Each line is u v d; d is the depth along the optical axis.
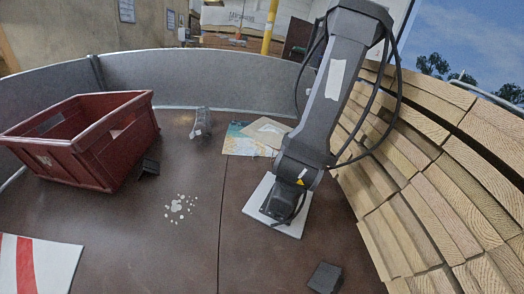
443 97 0.097
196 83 0.540
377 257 0.166
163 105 0.564
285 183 0.242
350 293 0.171
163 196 0.248
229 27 2.857
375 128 0.215
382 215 0.182
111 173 0.188
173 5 1.252
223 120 0.564
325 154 0.186
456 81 0.529
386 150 0.188
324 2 4.371
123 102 0.289
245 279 0.176
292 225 0.268
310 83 0.637
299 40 2.551
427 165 0.125
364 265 0.217
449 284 0.057
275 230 0.262
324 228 0.284
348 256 0.234
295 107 0.247
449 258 0.069
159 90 0.508
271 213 0.258
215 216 0.255
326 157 0.187
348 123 0.282
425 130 0.123
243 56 0.505
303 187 0.230
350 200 0.272
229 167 0.370
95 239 0.120
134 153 0.274
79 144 0.110
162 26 1.247
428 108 0.120
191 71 0.497
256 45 3.356
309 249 0.240
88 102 0.236
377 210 0.192
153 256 0.154
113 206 0.181
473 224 0.059
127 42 0.804
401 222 0.149
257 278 0.181
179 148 0.376
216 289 0.151
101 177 0.164
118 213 0.177
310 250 0.239
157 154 0.332
